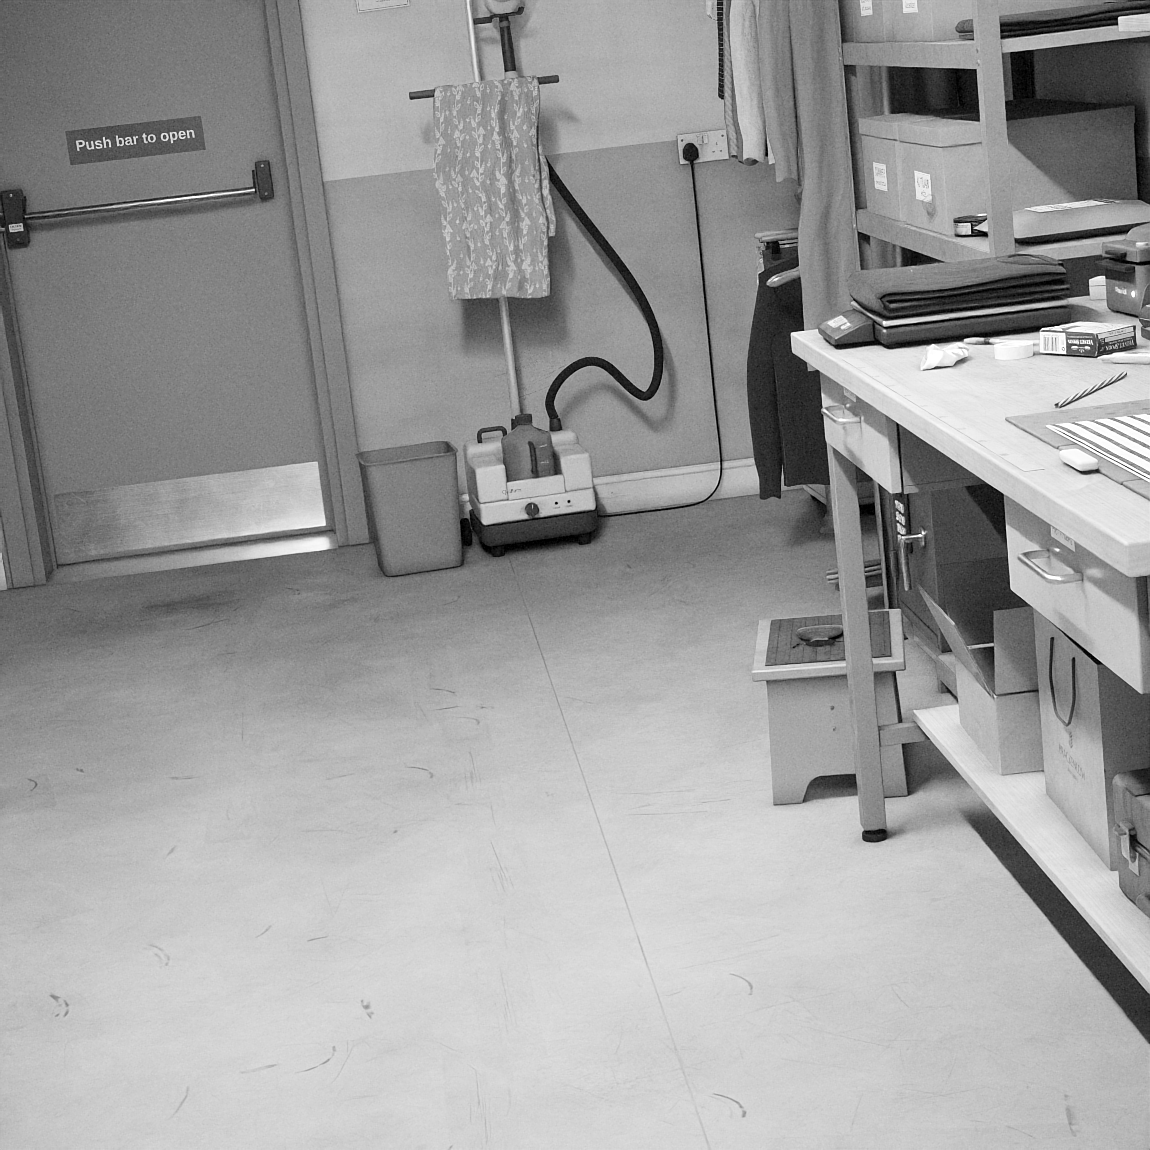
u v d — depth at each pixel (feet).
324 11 22.854
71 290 23.841
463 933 13.284
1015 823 11.918
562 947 12.922
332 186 23.203
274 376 24.204
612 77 23.231
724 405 24.008
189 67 23.497
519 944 13.033
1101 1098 10.519
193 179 23.724
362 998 12.541
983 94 13.580
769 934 12.776
